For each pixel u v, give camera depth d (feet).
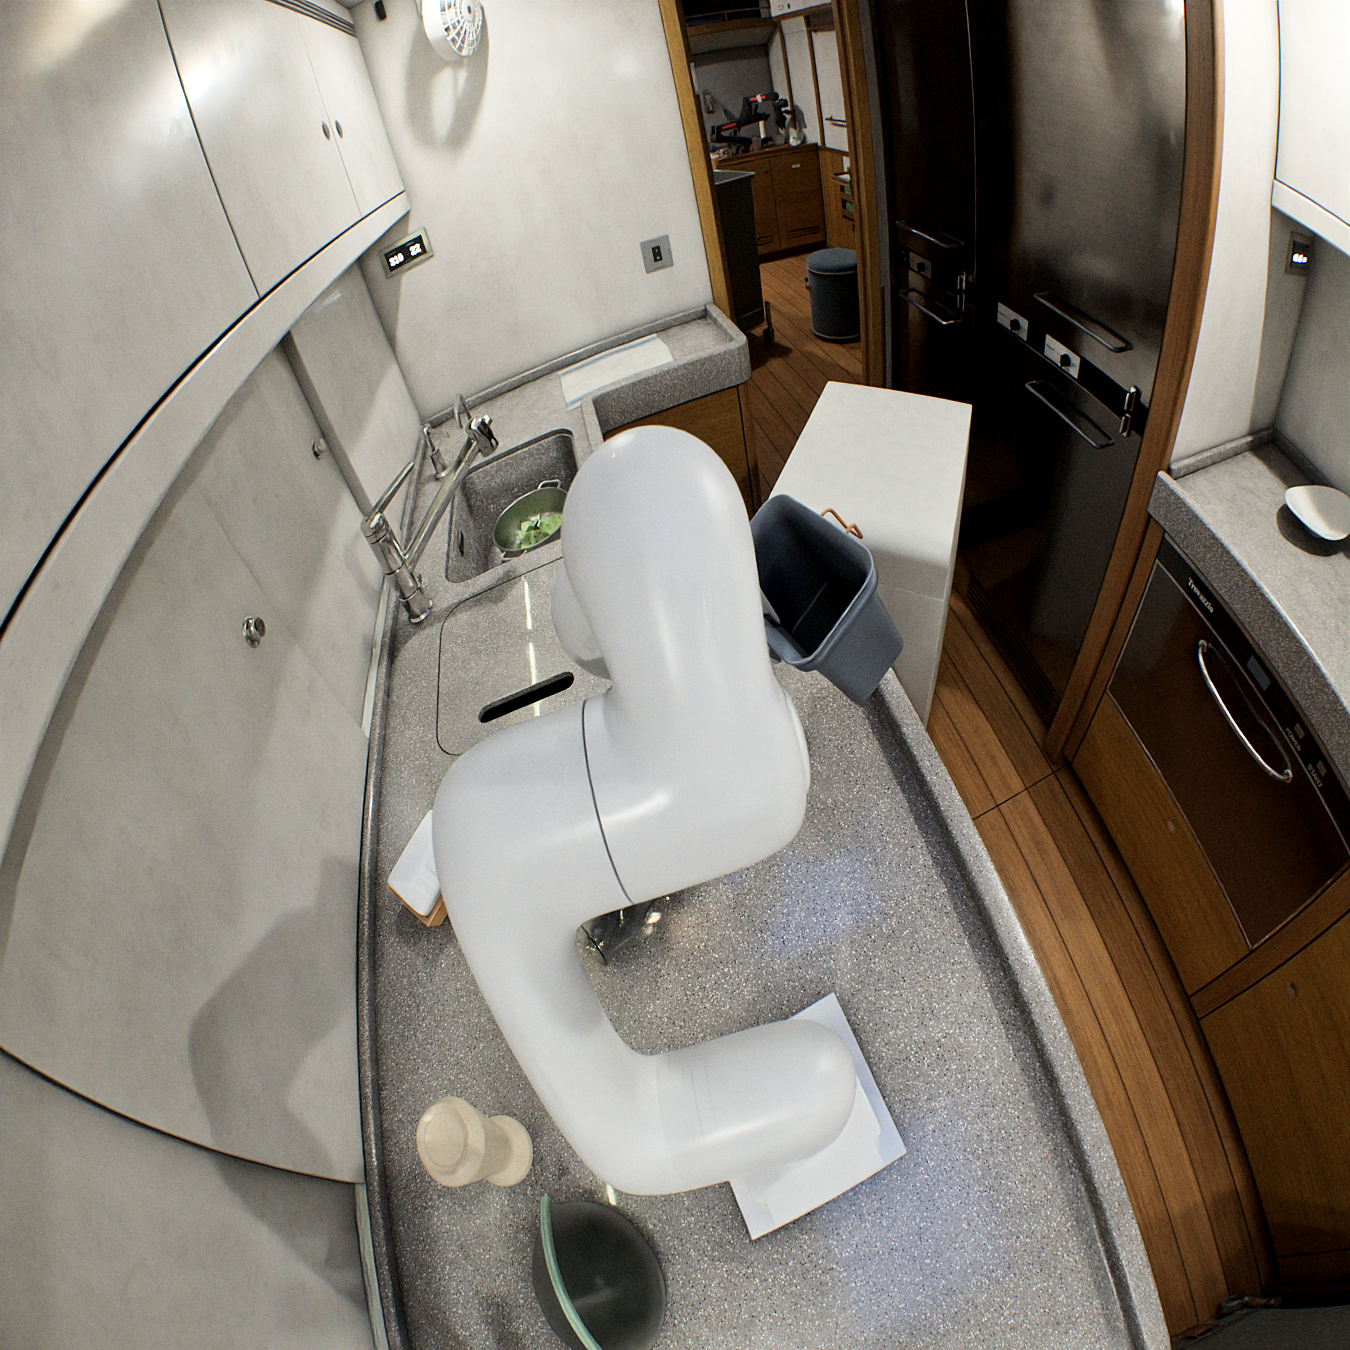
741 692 0.700
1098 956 4.078
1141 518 3.212
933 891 2.018
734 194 8.060
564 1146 1.754
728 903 2.181
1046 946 4.293
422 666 3.318
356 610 3.301
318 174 2.095
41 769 0.861
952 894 1.991
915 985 1.843
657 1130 0.934
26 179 0.375
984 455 5.070
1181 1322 1.897
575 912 0.759
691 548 0.671
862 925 2.016
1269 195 1.593
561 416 4.742
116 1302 0.456
